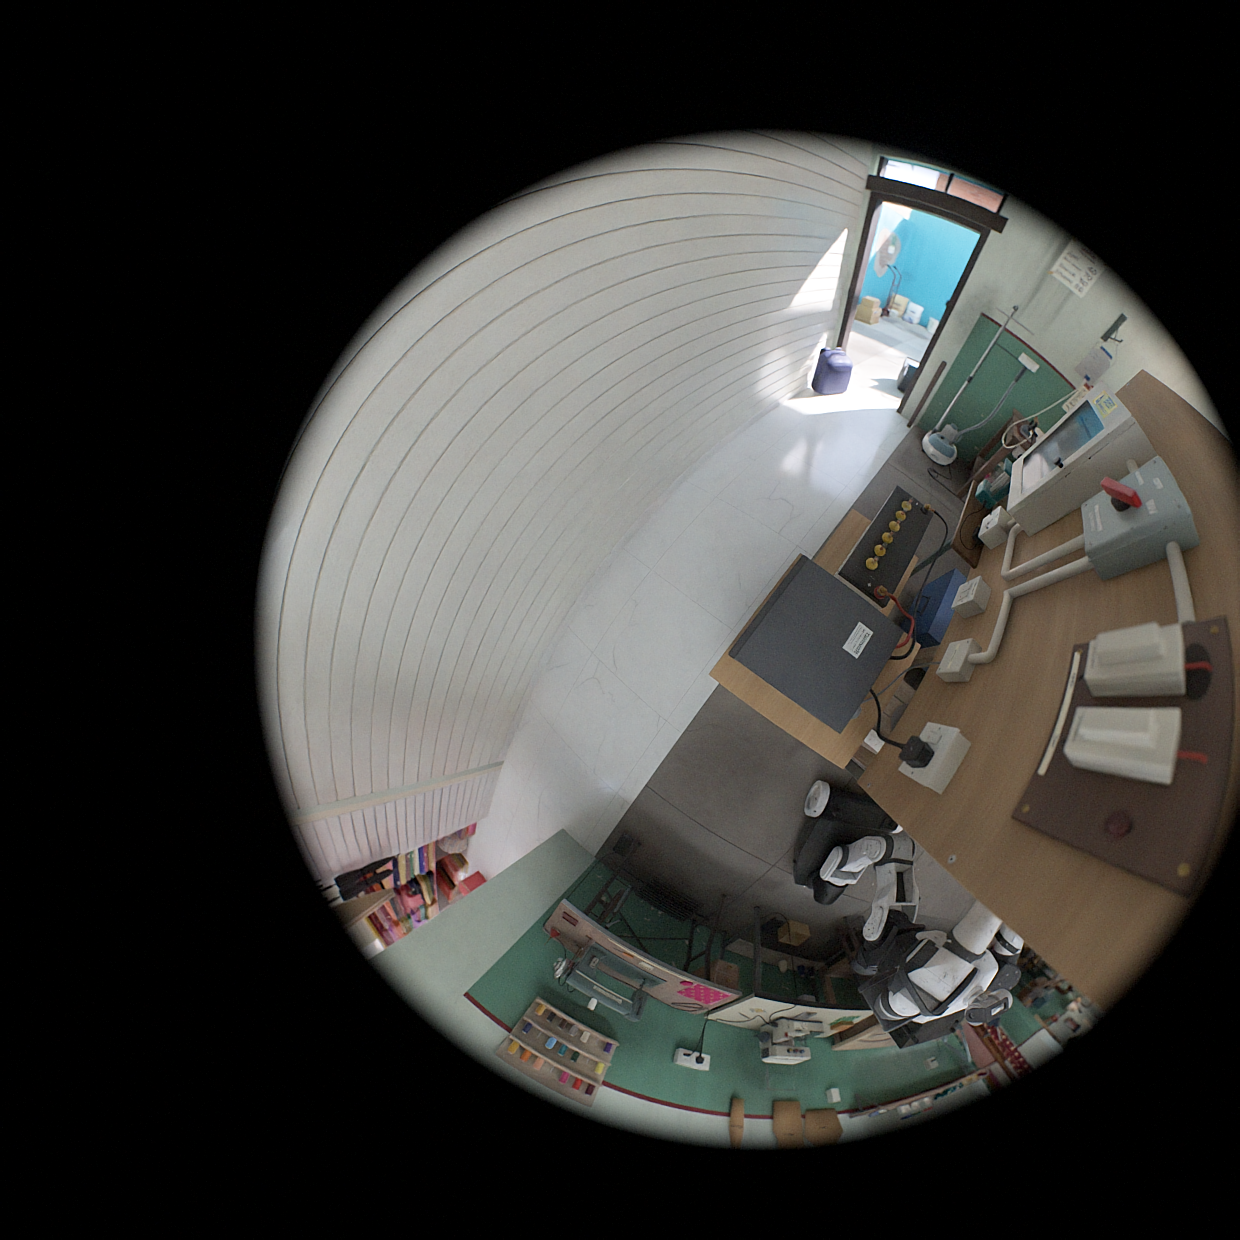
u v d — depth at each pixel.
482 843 1.167
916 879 1.263
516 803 1.279
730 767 1.387
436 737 0.669
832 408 1.757
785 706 0.693
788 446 1.671
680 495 1.599
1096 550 0.157
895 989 0.149
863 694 0.571
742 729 1.417
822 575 0.605
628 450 1.039
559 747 1.367
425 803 0.562
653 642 1.470
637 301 0.396
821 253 0.462
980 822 0.213
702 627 1.485
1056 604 0.265
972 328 0.623
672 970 0.523
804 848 1.166
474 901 0.351
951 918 1.166
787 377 1.494
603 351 0.507
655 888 1.127
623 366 0.631
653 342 0.620
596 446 0.872
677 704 1.428
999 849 0.160
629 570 1.525
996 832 0.181
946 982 0.109
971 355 0.825
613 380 0.656
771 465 1.640
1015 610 0.374
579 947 0.507
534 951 0.363
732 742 1.407
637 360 0.651
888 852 0.765
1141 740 0.051
